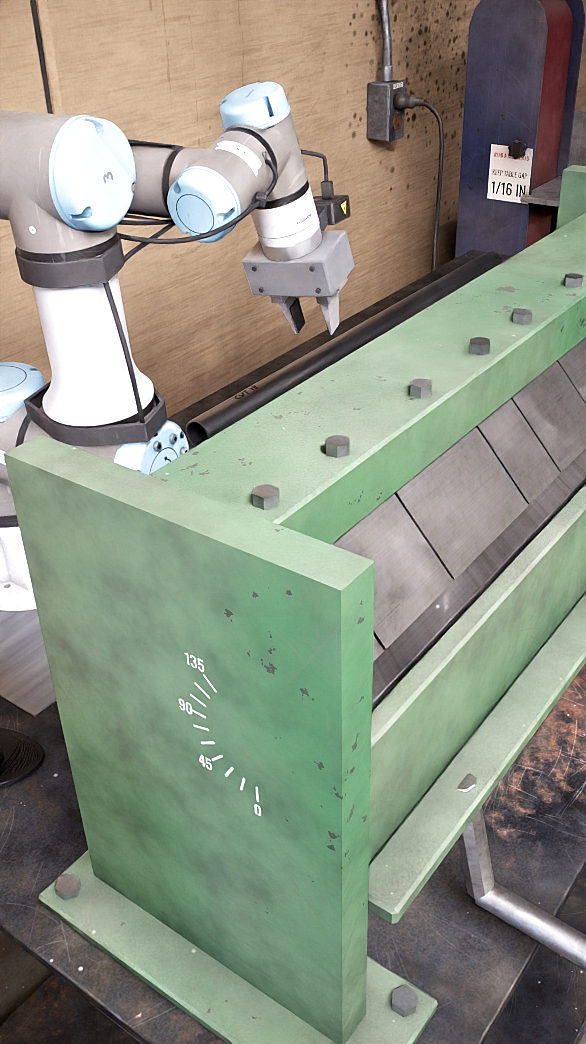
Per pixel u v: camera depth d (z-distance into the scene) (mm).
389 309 1444
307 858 481
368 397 579
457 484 596
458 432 607
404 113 1911
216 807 512
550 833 683
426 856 535
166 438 806
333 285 978
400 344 645
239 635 430
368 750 448
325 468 509
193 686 472
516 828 687
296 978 546
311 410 566
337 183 1894
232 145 858
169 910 606
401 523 555
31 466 470
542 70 1733
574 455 681
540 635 672
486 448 625
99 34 1337
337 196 1038
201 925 588
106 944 609
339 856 463
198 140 1553
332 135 1834
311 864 481
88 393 760
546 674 656
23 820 706
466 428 615
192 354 1699
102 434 768
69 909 631
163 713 501
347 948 507
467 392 599
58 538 485
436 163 2175
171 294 1610
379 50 1872
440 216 2263
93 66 1345
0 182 672
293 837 480
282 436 540
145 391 788
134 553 451
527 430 659
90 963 609
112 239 712
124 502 437
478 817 583
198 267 1644
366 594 396
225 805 506
